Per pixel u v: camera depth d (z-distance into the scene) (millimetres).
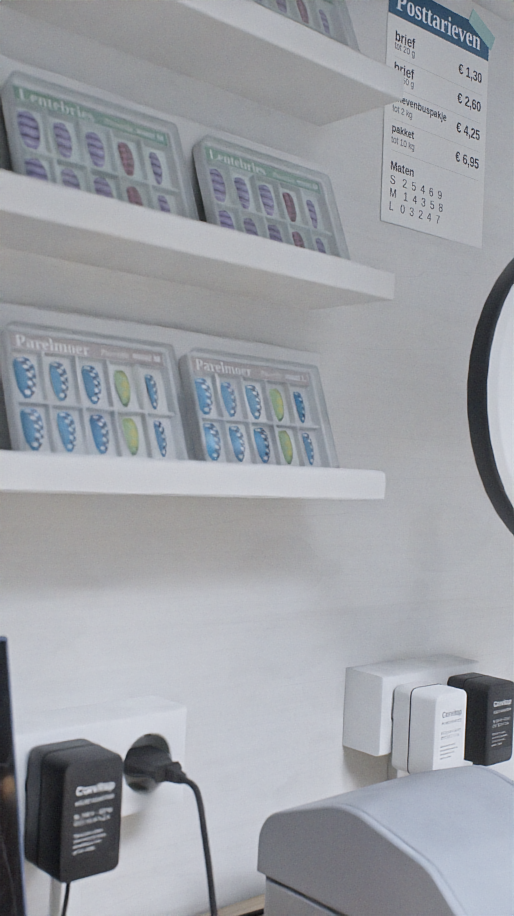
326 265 691
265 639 782
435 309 913
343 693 844
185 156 701
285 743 800
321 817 610
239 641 764
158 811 717
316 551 818
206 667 743
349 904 590
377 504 867
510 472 702
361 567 855
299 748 811
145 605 704
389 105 861
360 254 844
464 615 956
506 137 981
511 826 616
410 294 889
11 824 552
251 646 773
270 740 789
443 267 920
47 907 657
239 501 760
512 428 702
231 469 638
